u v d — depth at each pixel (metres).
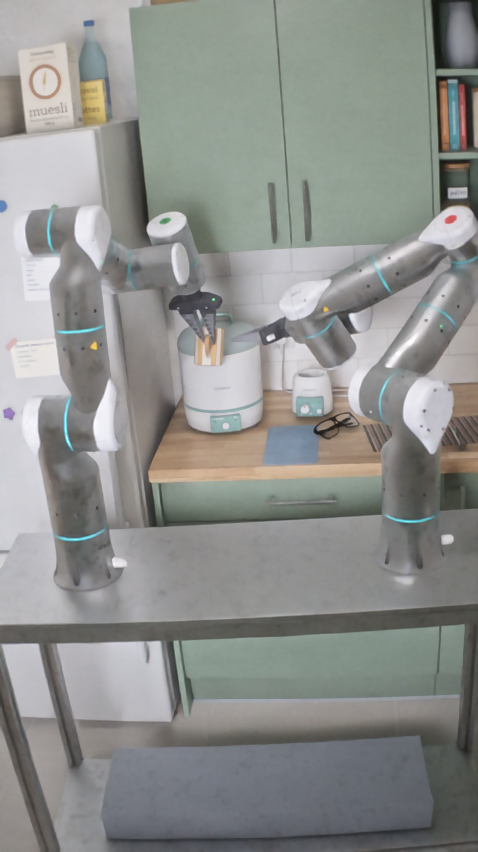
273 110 2.307
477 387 2.849
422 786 2.104
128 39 2.569
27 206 2.130
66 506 1.835
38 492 2.445
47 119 2.210
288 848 2.075
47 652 2.271
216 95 2.305
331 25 2.199
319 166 2.355
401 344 1.816
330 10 2.183
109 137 2.193
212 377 2.566
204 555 2.001
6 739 1.918
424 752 2.356
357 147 2.324
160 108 2.333
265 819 2.086
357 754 2.242
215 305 2.212
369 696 2.809
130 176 2.424
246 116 2.320
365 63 2.231
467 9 2.273
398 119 2.282
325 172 2.360
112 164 2.222
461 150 2.373
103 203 2.129
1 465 2.424
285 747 2.294
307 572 1.897
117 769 2.257
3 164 2.092
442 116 2.354
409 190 2.355
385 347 2.874
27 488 2.444
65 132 2.057
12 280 2.210
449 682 2.759
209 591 1.858
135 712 2.727
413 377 1.740
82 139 2.052
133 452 2.377
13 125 2.358
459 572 1.839
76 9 2.543
